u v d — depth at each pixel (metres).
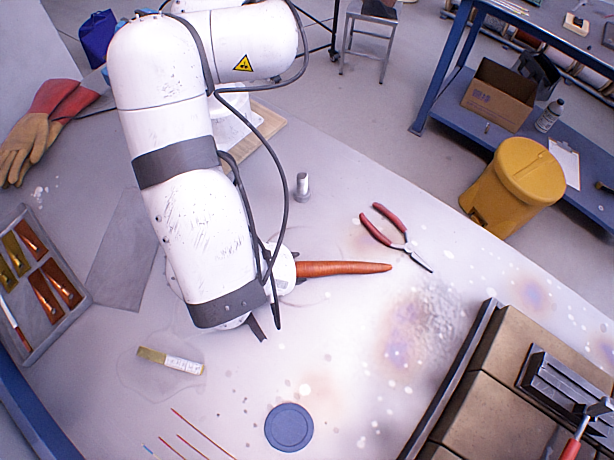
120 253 0.540
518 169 1.222
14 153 0.598
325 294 0.517
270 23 0.286
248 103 0.608
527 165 1.235
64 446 0.375
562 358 0.402
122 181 0.612
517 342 0.415
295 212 0.584
